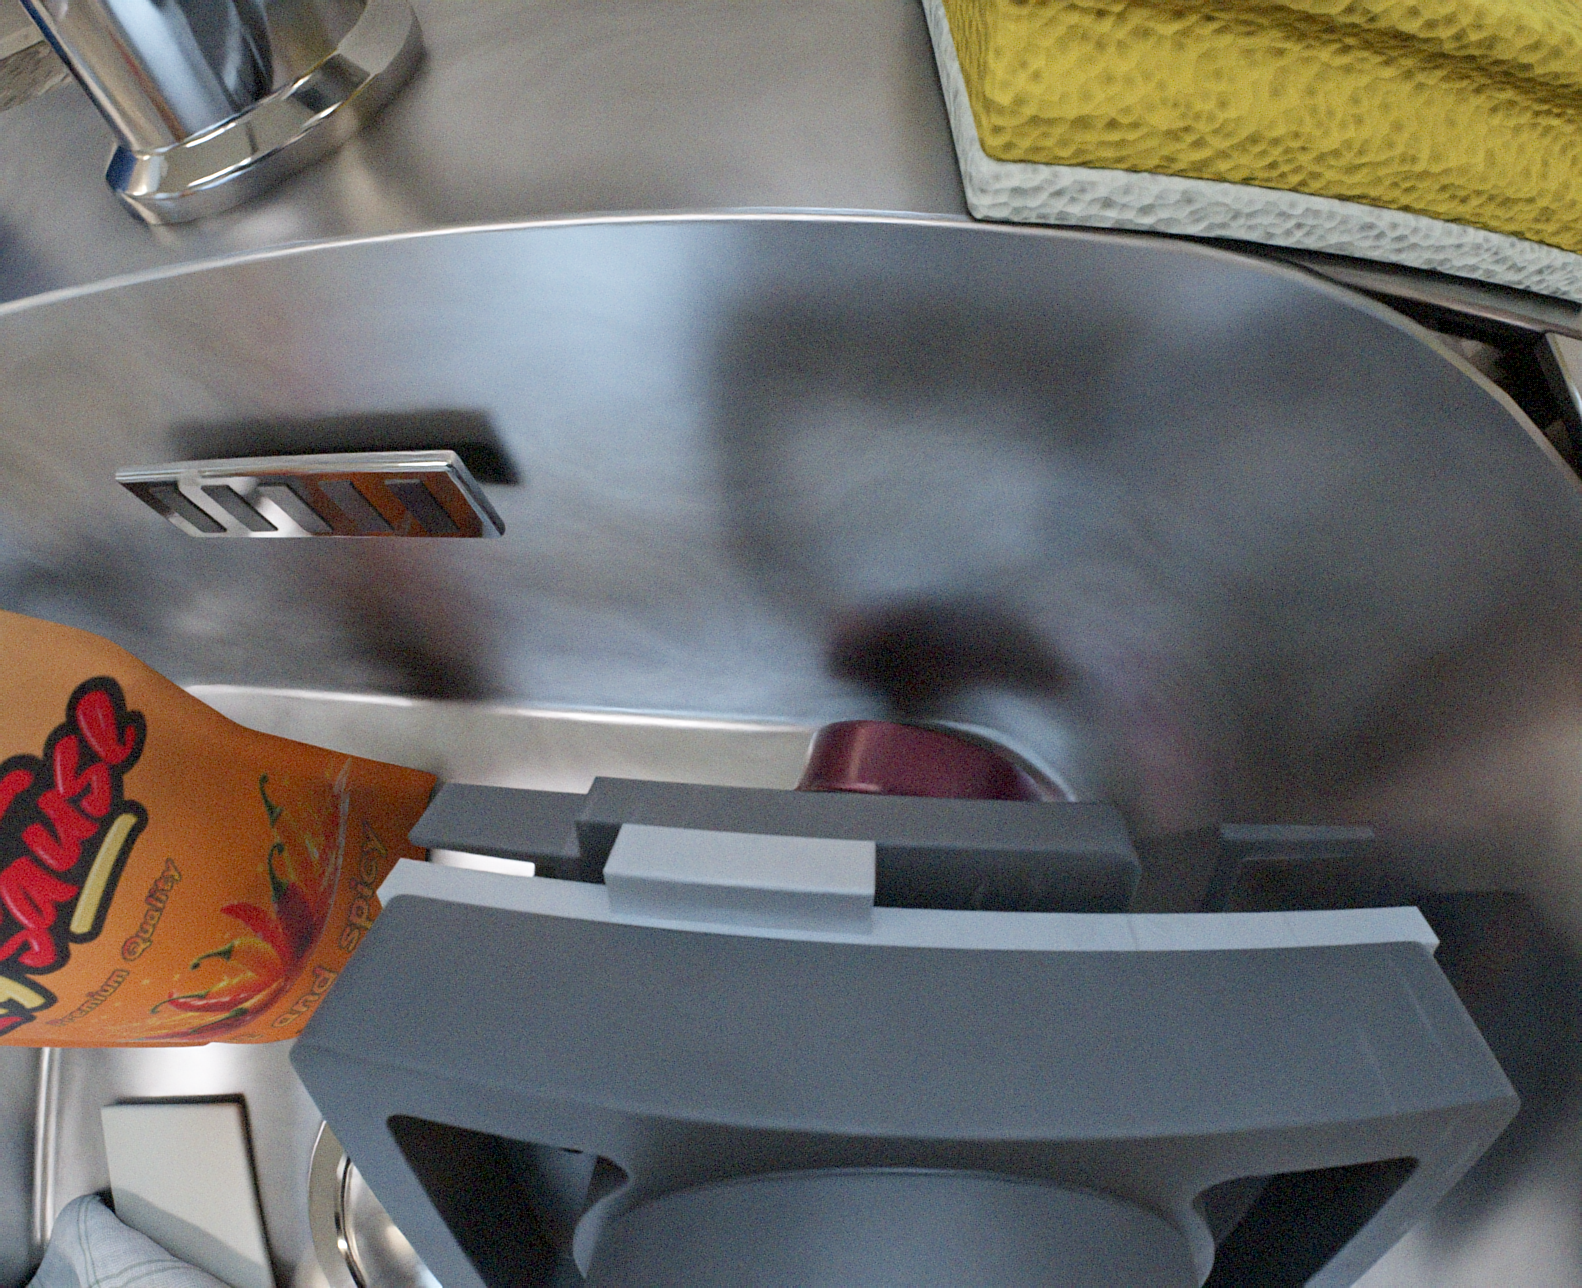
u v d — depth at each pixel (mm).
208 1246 181
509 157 86
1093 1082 52
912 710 227
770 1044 56
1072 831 71
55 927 108
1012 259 83
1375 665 106
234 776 149
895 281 88
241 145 83
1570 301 76
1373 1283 85
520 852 76
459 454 125
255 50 76
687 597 169
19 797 98
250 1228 184
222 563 166
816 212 80
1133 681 167
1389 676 104
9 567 171
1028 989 61
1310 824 126
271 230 85
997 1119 50
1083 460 116
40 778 101
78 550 163
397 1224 68
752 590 165
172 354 100
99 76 69
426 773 226
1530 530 74
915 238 82
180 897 133
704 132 86
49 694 100
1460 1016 53
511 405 113
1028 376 100
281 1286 183
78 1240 165
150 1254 168
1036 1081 53
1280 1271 65
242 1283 178
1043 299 88
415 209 84
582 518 142
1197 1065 53
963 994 60
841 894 65
